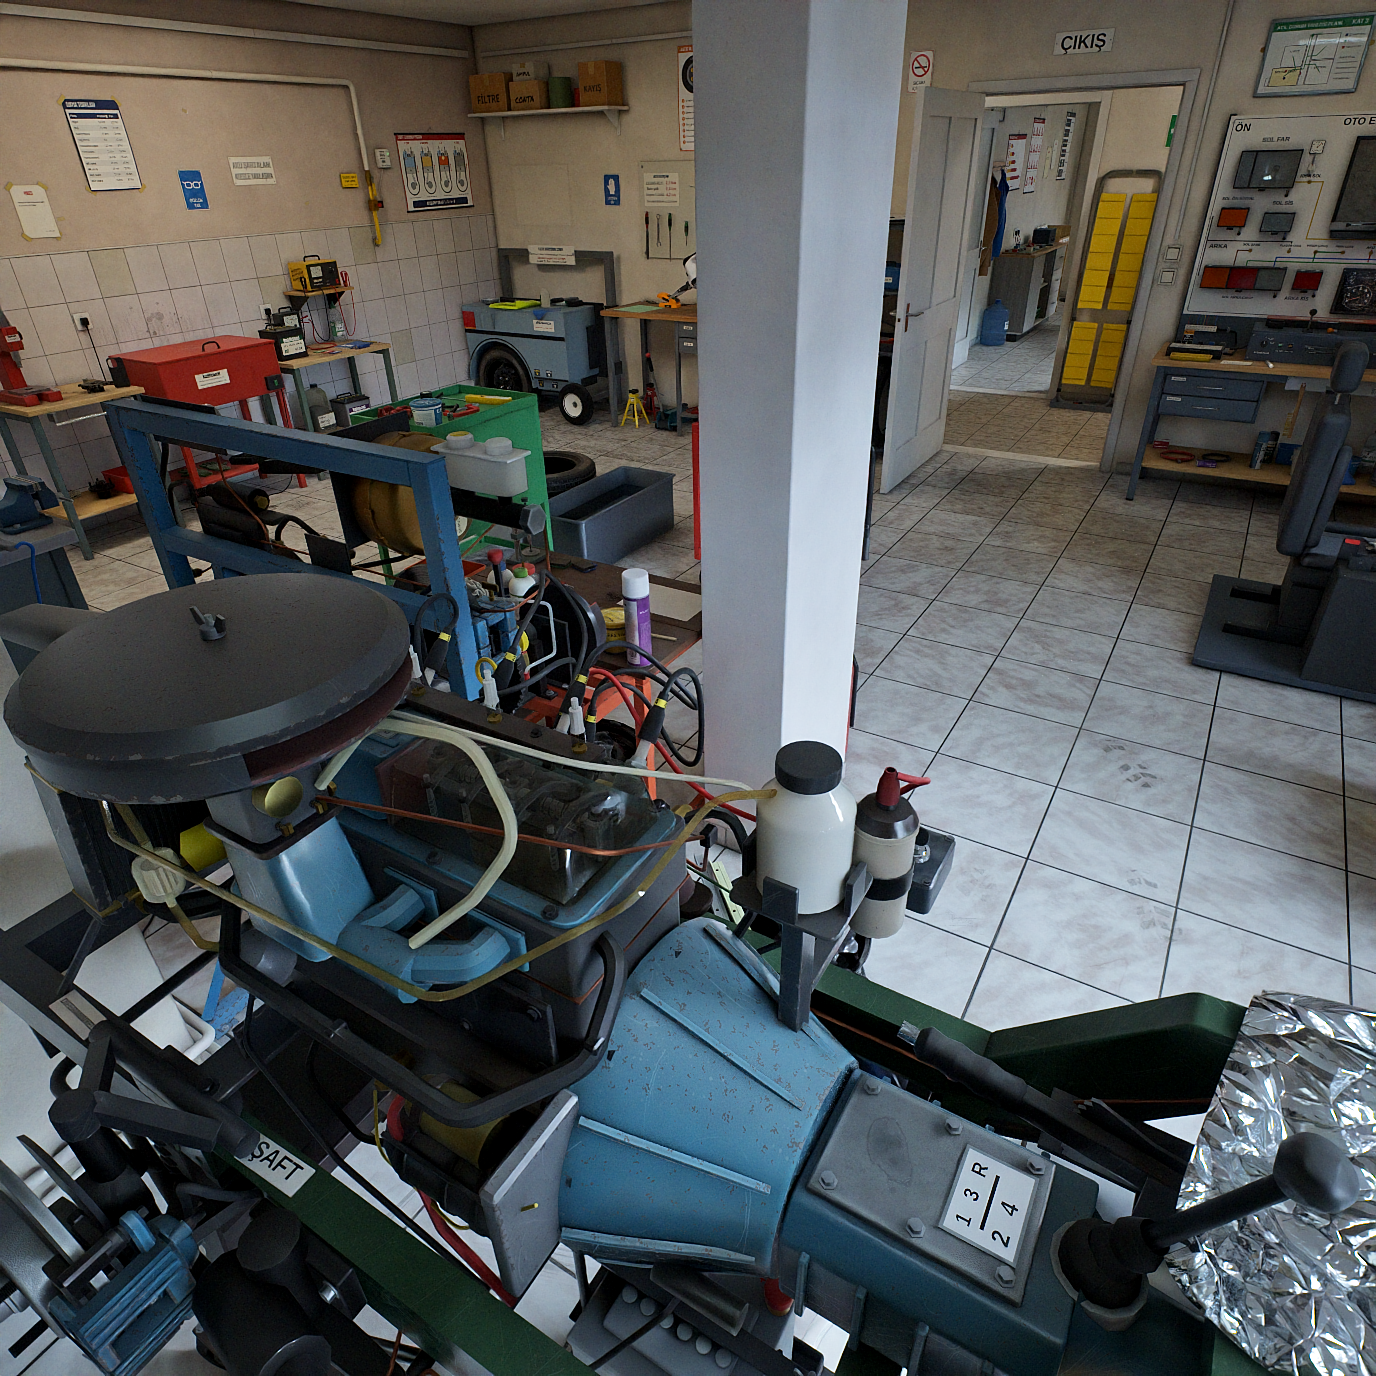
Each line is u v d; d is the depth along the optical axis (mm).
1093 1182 743
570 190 6805
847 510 2382
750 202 1792
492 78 6471
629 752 2911
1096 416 6886
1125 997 2189
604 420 7137
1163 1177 788
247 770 575
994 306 9534
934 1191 729
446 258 6960
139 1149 1065
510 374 7254
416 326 6878
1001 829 2740
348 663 621
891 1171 744
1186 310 5054
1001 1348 658
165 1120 853
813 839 675
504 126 6851
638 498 4648
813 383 1992
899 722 3266
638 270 6811
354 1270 819
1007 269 9310
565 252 6919
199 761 556
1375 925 2370
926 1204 720
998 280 9401
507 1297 833
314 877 736
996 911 2446
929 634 3854
